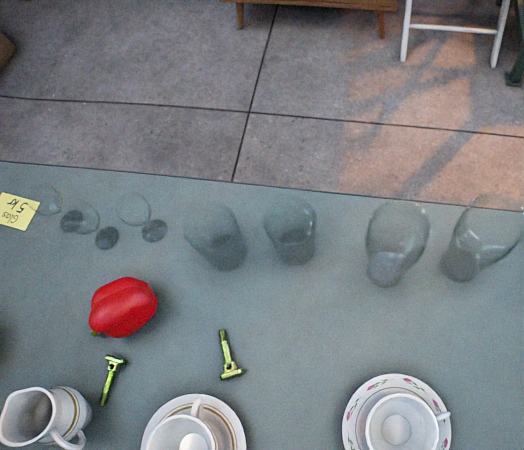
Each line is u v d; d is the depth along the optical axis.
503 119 1.624
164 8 1.956
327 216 0.661
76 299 0.620
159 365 0.578
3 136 1.686
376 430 0.517
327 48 1.802
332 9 1.901
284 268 0.629
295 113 1.668
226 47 1.827
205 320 0.602
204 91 1.730
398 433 0.522
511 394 0.547
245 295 0.614
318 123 1.645
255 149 1.607
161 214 0.672
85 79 1.793
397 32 1.828
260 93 1.715
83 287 0.627
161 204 0.679
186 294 0.618
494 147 1.574
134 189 0.692
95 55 1.850
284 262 0.632
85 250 0.652
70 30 1.928
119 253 0.648
